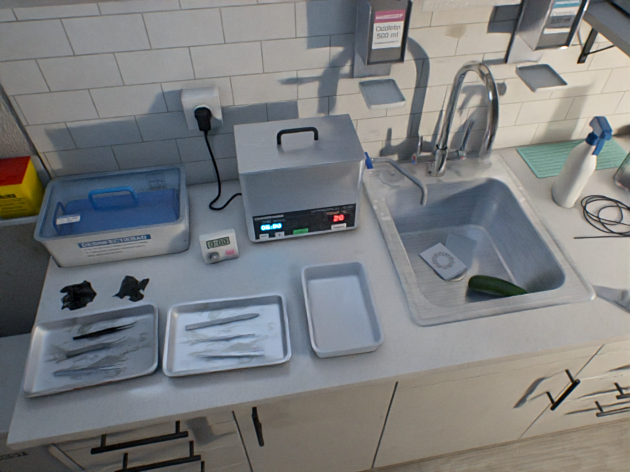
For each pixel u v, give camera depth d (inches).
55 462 59.61
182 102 41.21
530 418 56.05
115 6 36.12
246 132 41.32
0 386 53.78
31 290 57.98
